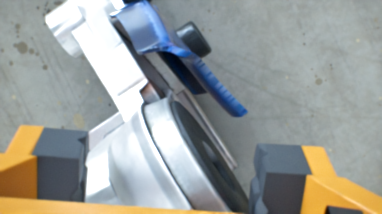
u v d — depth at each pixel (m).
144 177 0.145
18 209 0.096
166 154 0.145
